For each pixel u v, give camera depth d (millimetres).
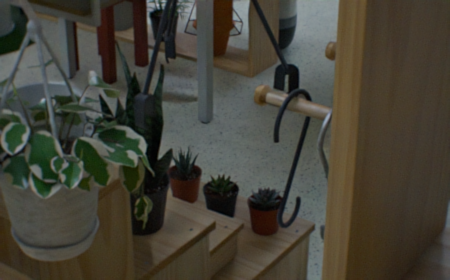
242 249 1869
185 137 3145
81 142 846
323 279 623
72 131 944
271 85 3523
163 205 1546
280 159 3015
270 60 3663
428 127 666
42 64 838
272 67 3674
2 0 2265
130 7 3932
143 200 891
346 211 589
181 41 3861
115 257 1389
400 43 579
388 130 601
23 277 1214
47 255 909
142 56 3639
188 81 3550
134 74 1469
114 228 1367
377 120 581
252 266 1817
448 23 643
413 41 596
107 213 1343
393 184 637
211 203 1931
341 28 538
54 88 1335
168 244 1533
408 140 638
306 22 4122
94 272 1355
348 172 576
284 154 3045
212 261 1770
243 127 3214
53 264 1269
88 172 845
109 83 3516
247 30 4028
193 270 1595
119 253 1395
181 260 1552
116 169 1353
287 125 3229
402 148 633
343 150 571
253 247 1875
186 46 3812
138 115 691
